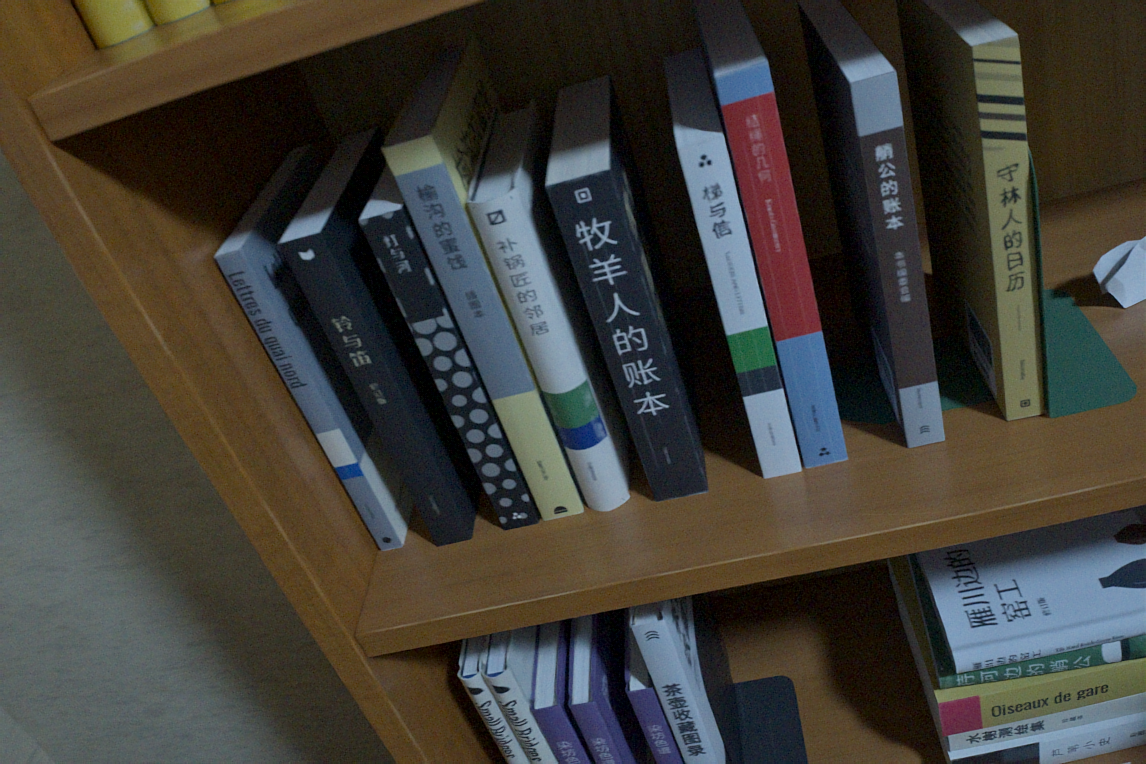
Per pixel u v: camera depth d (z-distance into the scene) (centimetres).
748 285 48.7
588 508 57.9
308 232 48.4
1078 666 64.8
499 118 57.6
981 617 65.9
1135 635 62.4
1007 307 49.5
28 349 81.0
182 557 93.8
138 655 101.9
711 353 67.3
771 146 44.9
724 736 70.8
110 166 43.3
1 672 104.7
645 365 51.4
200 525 91.4
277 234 53.7
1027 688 66.2
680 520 54.8
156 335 44.1
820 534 50.9
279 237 53.9
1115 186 69.2
